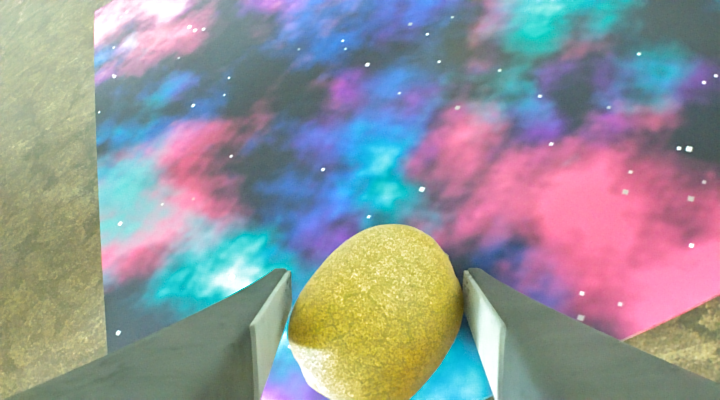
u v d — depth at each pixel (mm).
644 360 83
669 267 148
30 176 262
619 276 152
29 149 273
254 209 204
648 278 149
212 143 228
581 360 84
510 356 99
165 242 210
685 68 176
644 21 190
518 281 160
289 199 201
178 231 210
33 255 235
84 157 255
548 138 179
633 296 148
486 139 187
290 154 211
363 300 120
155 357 86
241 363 97
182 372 81
